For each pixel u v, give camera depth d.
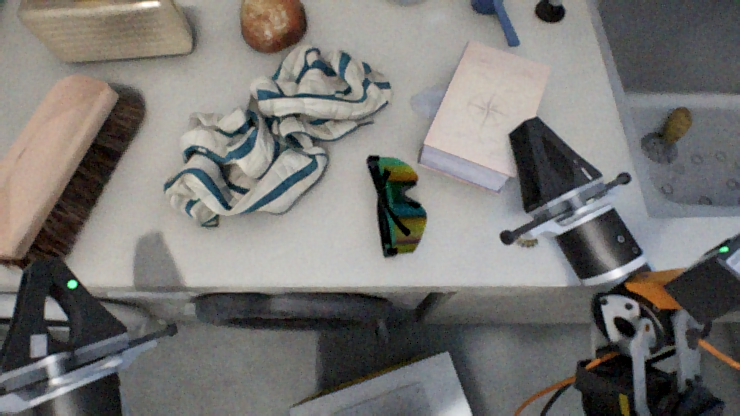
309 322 1.060
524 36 0.596
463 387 1.245
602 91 0.557
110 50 0.551
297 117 0.516
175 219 0.482
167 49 0.561
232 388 1.242
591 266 0.323
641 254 0.317
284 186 0.460
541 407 1.223
